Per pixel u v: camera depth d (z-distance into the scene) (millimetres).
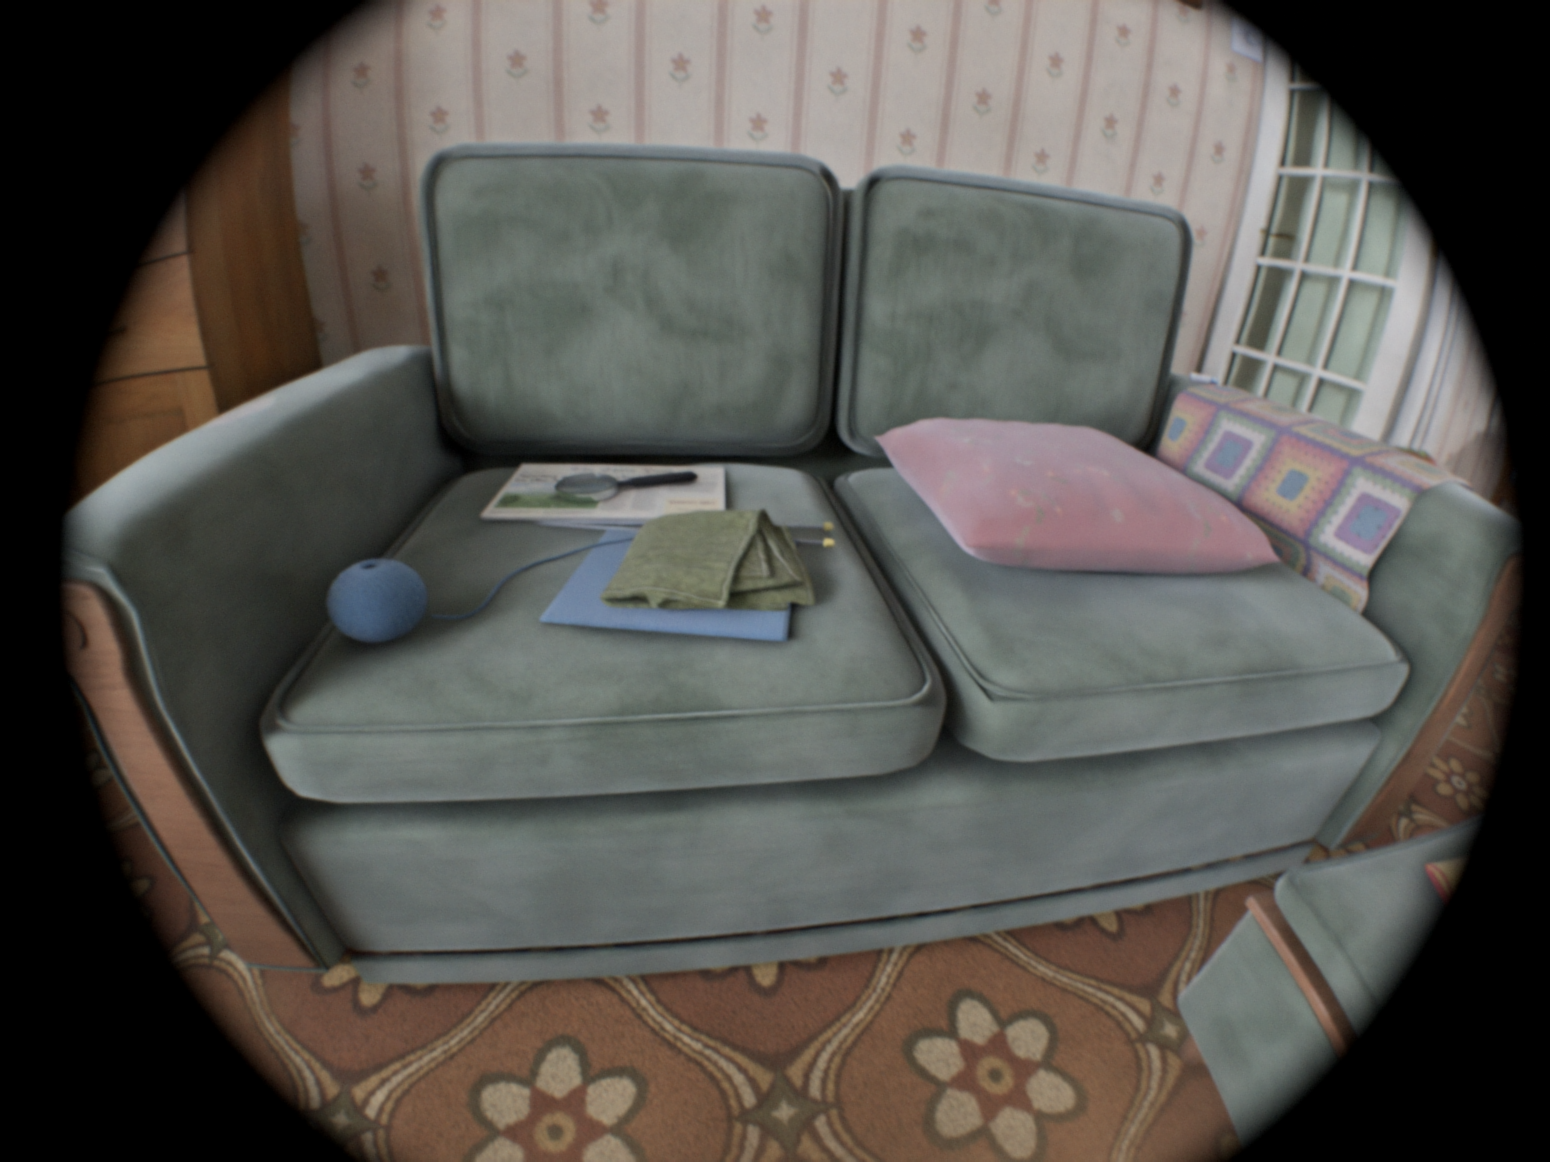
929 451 763
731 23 924
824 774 542
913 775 616
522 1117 558
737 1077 615
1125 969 734
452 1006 649
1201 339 1321
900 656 577
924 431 807
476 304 816
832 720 517
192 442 492
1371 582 726
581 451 947
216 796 439
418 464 861
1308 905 474
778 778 536
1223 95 1063
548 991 679
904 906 682
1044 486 625
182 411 773
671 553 610
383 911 566
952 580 698
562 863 563
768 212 825
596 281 830
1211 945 760
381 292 1041
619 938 635
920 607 682
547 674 512
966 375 964
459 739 469
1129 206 929
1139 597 667
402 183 962
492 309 820
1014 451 685
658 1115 576
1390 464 704
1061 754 579
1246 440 903
